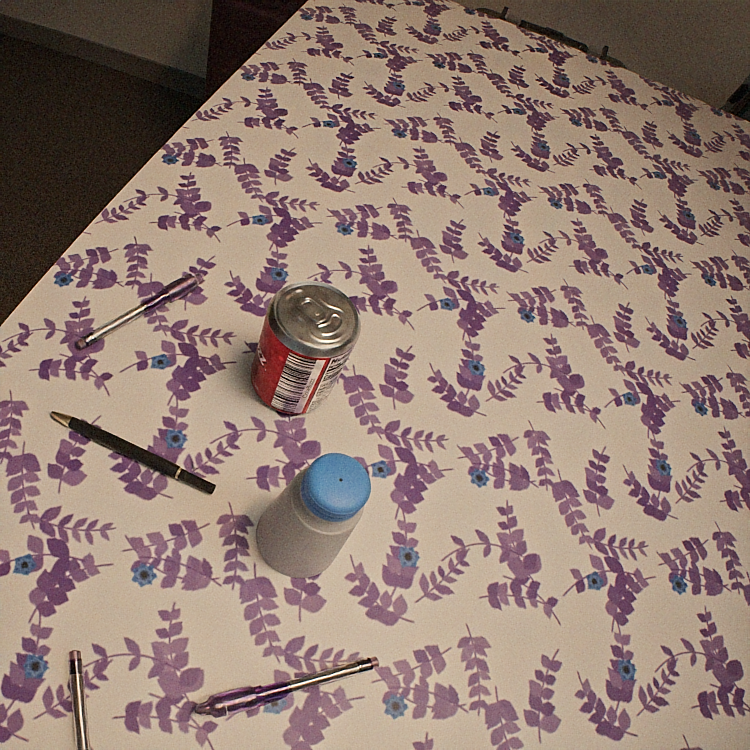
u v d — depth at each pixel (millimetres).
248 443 454
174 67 1869
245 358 485
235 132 605
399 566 421
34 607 398
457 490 447
